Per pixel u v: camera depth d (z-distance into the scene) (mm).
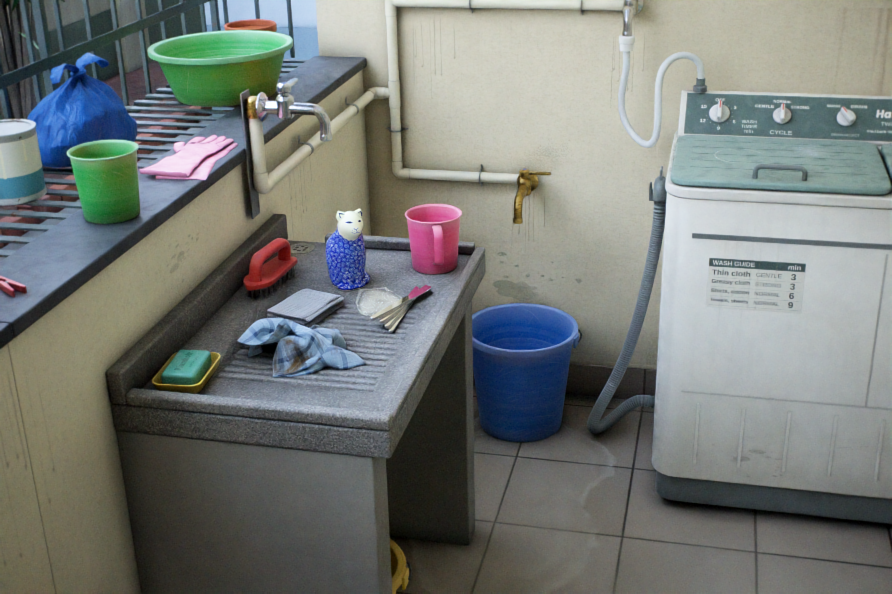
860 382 2547
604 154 3037
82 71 2227
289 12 3061
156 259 2009
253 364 2002
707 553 2633
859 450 2612
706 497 2763
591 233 3132
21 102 5049
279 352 1989
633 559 2619
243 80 2602
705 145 2681
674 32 2873
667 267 2566
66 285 1709
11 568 1643
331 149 2888
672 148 2733
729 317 2557
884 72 2799
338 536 1891
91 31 2499
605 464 2986
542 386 3016
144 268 1969
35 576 1705
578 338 3036
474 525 2725
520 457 3026
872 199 2381
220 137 2358
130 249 1916
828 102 2762
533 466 2985
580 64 2958
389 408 1825
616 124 2998
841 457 2629
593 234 3132
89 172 1891
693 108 2819
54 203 2043
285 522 1904
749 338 2566
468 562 2623
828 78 2834
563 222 3138
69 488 1781
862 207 2393
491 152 3105
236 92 2614
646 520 2756
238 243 2357
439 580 2566
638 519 2760
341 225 2218
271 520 1909
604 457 3017
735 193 2441
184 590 2015
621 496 2851
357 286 2285
